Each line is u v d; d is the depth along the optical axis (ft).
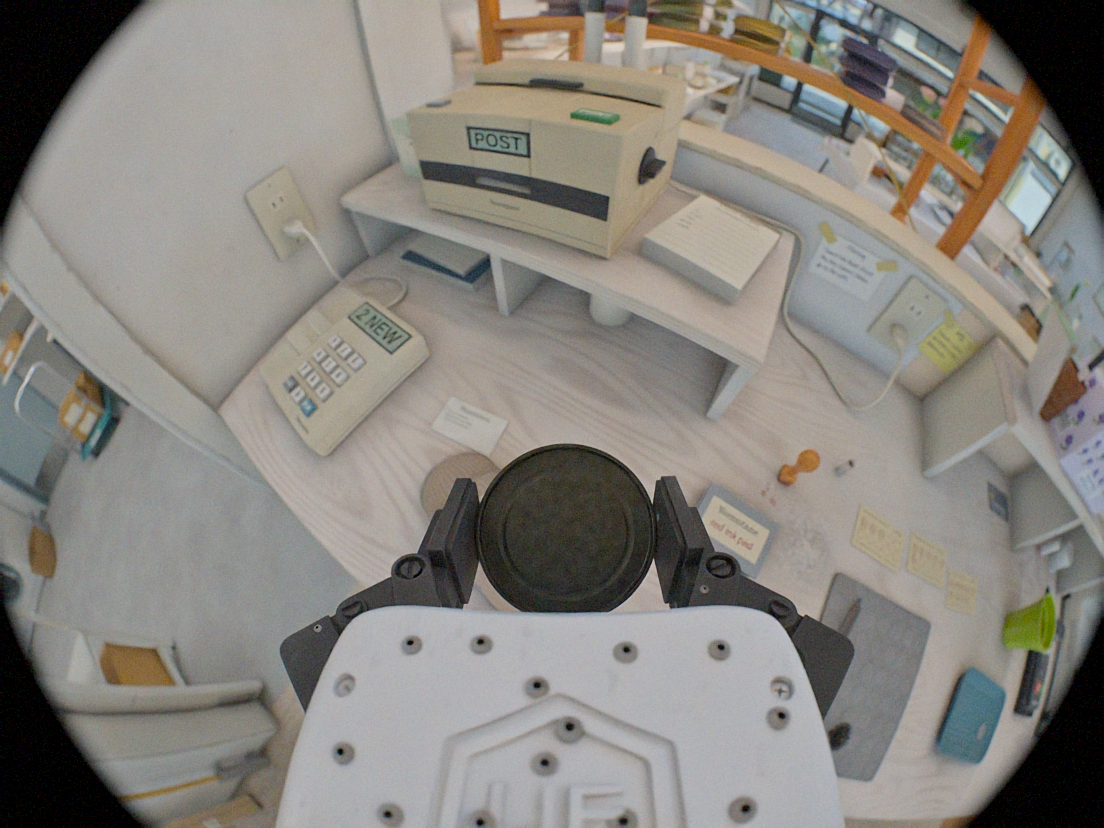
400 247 1.812
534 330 1.497
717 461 1.220
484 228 1.203
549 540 0.434
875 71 0.813
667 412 1.314
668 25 1.197
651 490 1.176
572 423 1.294
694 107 10.204
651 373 1.395
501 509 0.446
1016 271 4.139
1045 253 6.536
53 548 2.883
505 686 0.176
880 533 1.048
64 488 3.709
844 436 1.256
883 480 1.155
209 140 0.736
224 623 3.209
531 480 0.456
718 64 9.843
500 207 1.118
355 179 1.466
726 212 1.169
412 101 1.396
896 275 1.066
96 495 3.797
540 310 1.552
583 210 0.979
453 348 1.457
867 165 3.964
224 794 1.718
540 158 0.894
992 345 0.844
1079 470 0.427
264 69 0.725
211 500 4.041
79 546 3.168
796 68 0.917
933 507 1.075
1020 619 0.609
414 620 0.218
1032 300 3.257
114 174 0.455
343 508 1.137
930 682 0.711
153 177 0.614
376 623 0.214
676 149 1.284
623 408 1.322
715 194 1.356
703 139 1.240
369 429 1.284
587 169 0.862
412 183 1.421
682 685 0.171
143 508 3.838
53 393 3.362
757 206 1.282
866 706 0.729
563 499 0.447
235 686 2.442
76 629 1.252
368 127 1.333
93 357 0.647
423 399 1.344
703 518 1.078
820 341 1.498
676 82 0.892
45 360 2.934
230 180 0.922
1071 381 0.439
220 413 1.328
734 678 0.169
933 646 0.786
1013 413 0.656
